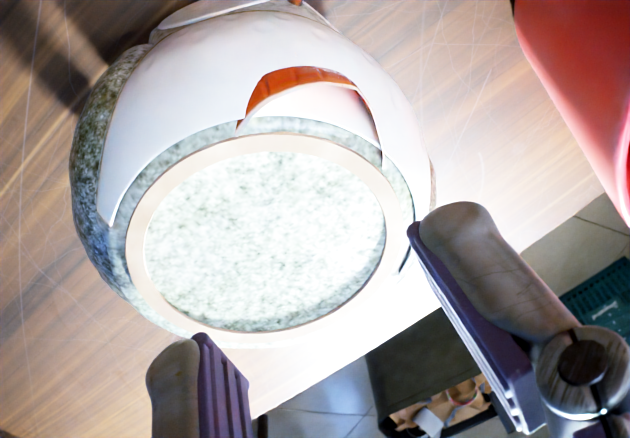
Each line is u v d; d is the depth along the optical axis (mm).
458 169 253
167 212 127
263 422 2182
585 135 156
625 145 133
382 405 1478
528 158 257
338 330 308
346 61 130
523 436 2911
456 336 1516
